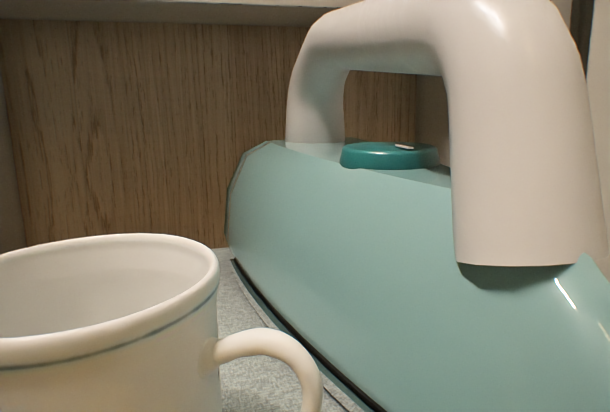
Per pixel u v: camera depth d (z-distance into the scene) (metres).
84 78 0.379
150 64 0.391
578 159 0.115
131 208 0.410
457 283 0.132
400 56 0.165
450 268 0.135
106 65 0.382
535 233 0.113
